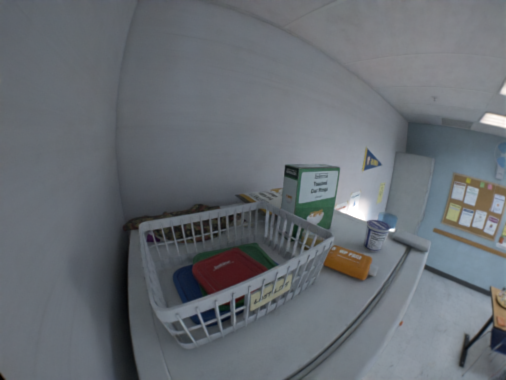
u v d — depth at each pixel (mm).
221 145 766
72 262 139
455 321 1041
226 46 658
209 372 141
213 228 487
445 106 1218
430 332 1098
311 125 1052
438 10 270
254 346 188
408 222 2083
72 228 161
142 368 120
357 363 146
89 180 253
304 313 247
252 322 230
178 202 711
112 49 301
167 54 540
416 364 795
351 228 560
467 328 819
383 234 395
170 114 615
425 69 770
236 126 784
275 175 975
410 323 1354
